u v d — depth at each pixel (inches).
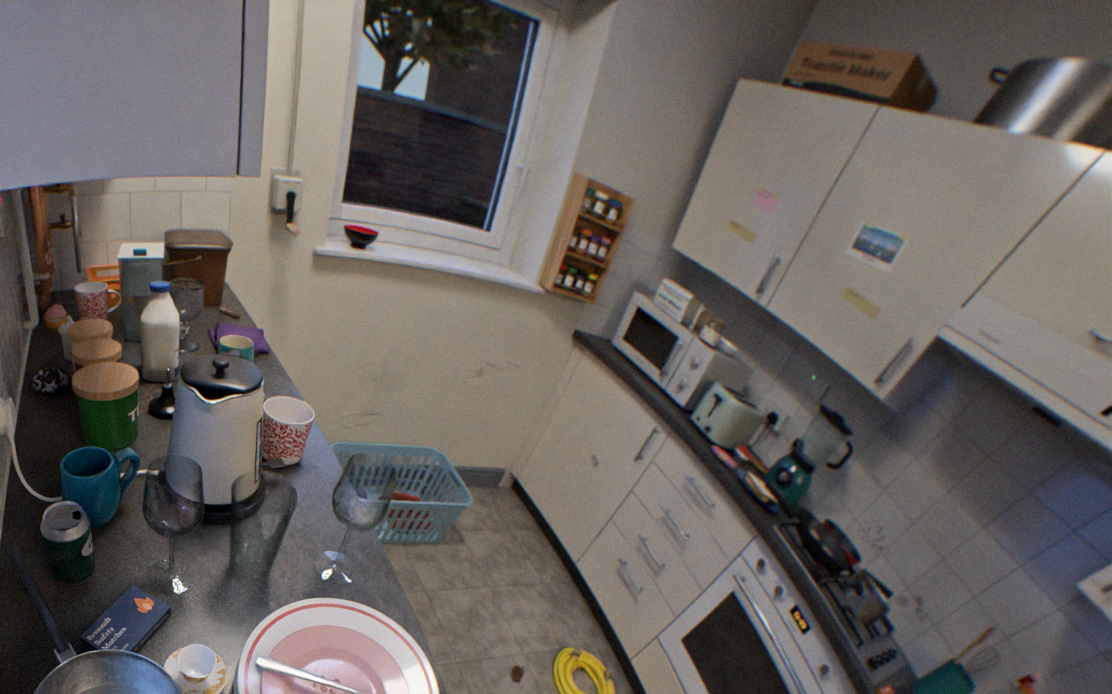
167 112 10.26
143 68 9.10
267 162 43.40
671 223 37.56
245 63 8.94
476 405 71.70
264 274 55.55
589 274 47.67
